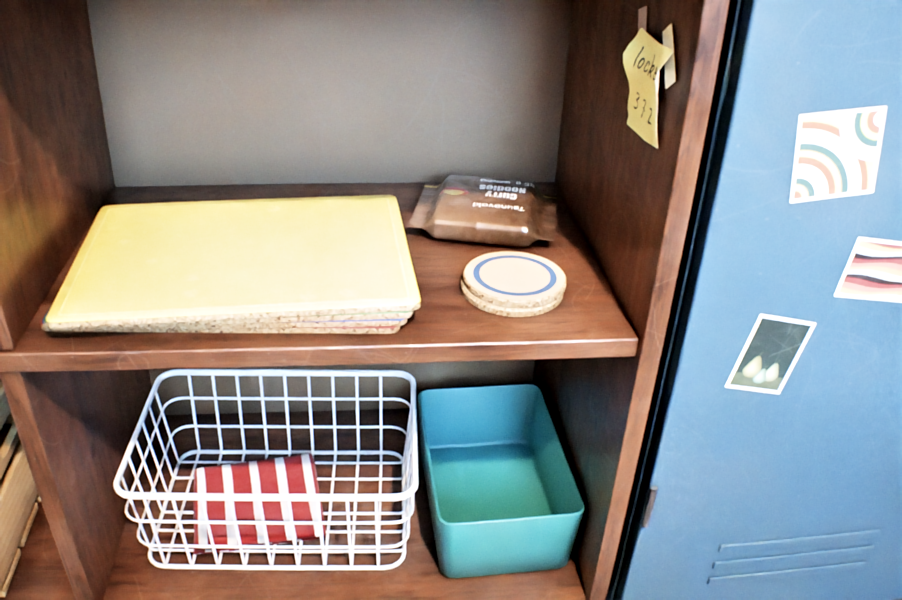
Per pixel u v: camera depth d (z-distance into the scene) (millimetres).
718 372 671
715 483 742
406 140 886
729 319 643
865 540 818
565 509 869
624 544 804
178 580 816
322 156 885
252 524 869
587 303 698
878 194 597
